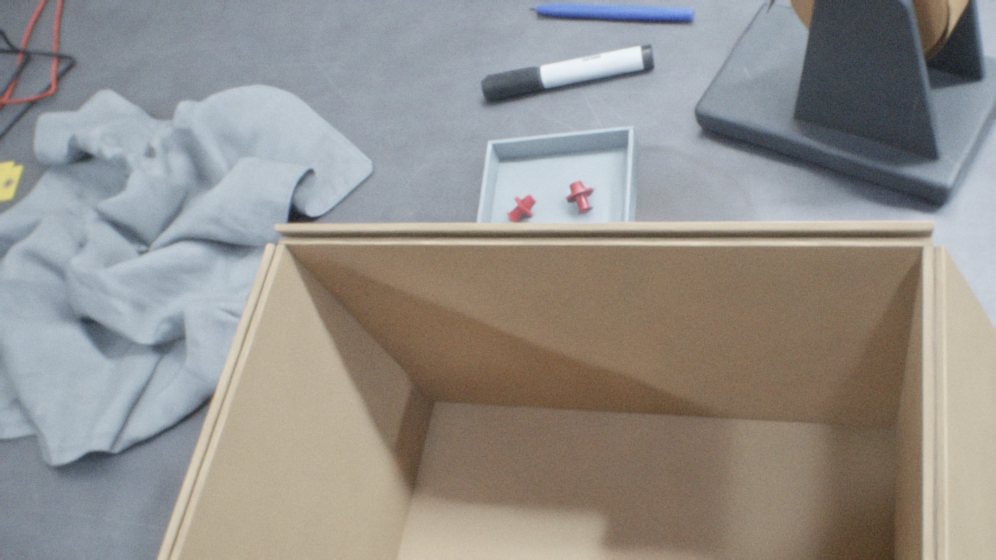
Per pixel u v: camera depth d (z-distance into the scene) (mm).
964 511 334
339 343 503
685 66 705
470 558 564
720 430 562
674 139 676
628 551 542
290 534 465
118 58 883
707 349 483
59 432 661
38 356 683
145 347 688
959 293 371
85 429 668
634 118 694
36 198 816
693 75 699
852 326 436
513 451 590
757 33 670
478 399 603
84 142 754
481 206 663
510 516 570
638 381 535
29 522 663
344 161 741
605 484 565
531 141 682
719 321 453
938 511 319
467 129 731
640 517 550
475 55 766
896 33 515
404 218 705
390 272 461
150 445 667
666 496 552
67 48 910
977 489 352
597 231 404
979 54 589
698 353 489
